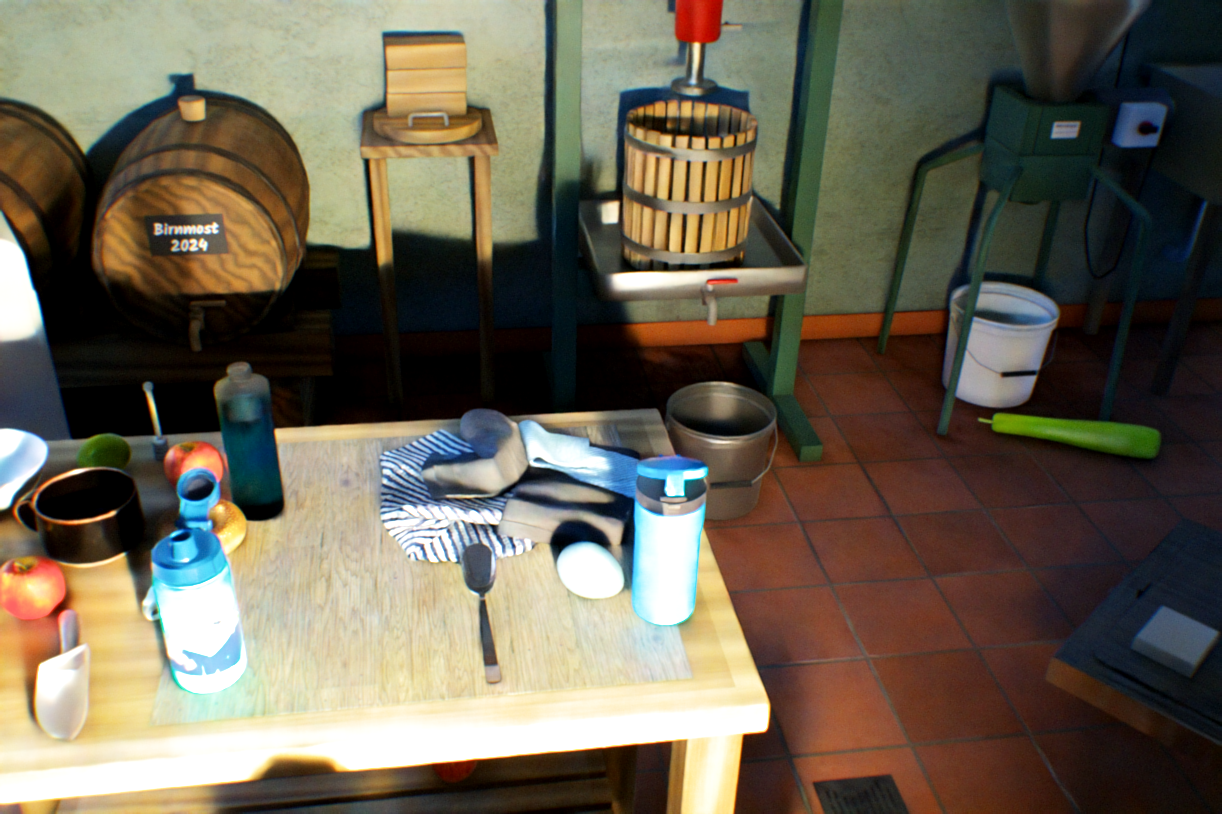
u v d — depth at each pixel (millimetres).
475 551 1314
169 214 2493
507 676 1176
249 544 1354
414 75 2882
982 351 3215
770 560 2658
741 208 2829
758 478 2722
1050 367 3518
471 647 1211
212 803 1749
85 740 1091
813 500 2871
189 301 2600
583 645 1218
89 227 2929
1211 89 3357
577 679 1174
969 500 2888
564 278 2948
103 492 1384
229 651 1131
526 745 1132
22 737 1092
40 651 1193
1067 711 2265
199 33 2925
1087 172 2979
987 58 3265
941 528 2783
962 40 3228
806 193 2926
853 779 2100
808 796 2067
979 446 3112
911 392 3361
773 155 3320
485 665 1184
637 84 3156
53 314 2656
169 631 1103
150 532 1373
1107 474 3008
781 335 3129
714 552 2678
